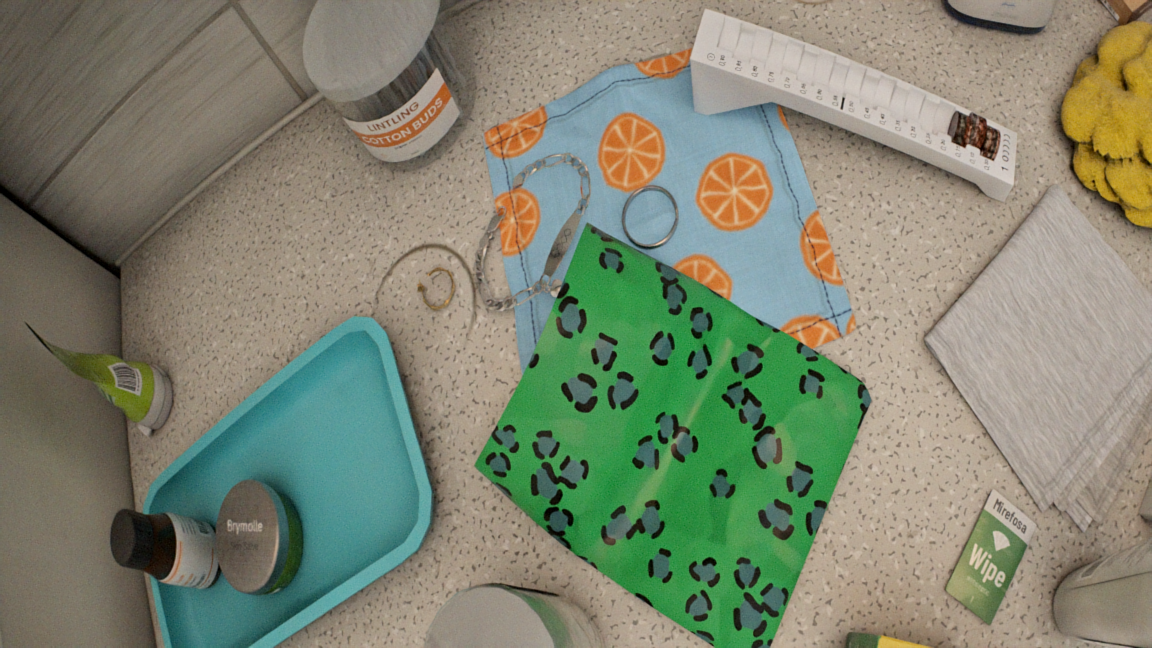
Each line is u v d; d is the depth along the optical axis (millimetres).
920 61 400
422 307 372
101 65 265
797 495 342
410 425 338
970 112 368
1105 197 374
